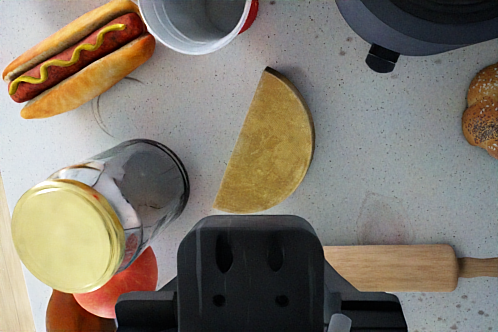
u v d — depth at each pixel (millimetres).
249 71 426
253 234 147
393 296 223
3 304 1701
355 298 221
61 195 321
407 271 405
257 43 418
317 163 437
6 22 460
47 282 345
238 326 149
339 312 228
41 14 450
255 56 421
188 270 148
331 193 442
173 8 357
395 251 415
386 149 421
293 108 398
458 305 447
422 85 400
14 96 429
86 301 430
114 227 322
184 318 150
